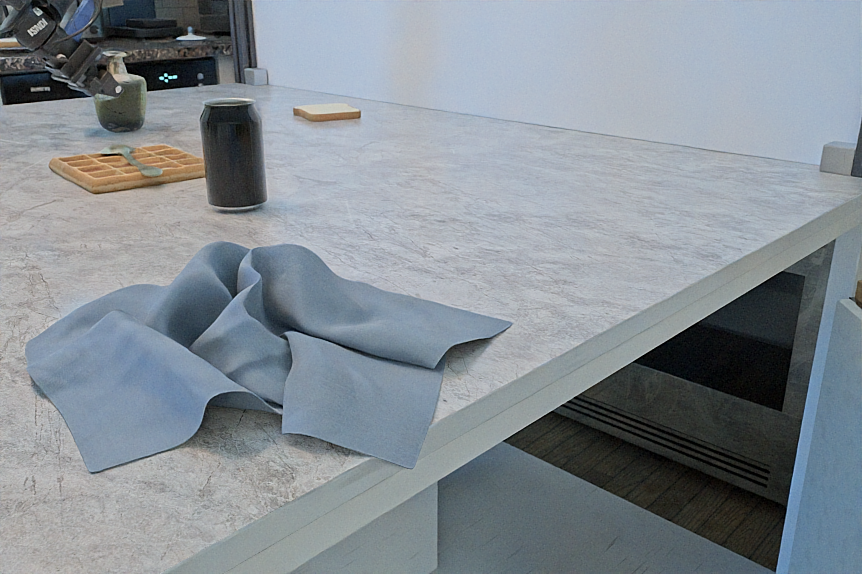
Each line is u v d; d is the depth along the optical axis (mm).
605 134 1345
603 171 1097
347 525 464
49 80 2031
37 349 575
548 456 2000
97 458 447
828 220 921
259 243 805
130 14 2566
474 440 536
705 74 1203
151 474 435
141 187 1013
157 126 1412
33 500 414
